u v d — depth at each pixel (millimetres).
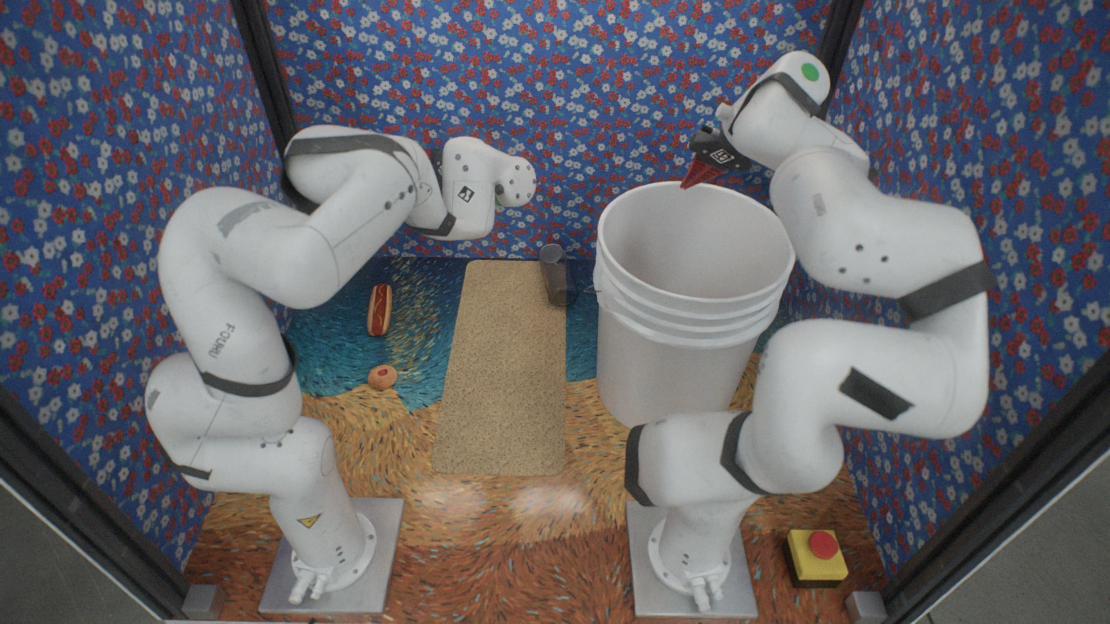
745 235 1067
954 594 1644
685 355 945
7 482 619
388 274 1435
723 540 826
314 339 1284
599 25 1110
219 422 653
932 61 853
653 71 1169
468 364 1238
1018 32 693
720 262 1135
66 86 693
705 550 840
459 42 1132
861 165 634
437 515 1008
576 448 1105
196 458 712
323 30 1117
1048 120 650
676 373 979
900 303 525
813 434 480
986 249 742
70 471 657
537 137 1265
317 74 1173
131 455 814
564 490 1045
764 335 1315
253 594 912
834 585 925
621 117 1234
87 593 1604
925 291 502
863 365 465
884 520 959
